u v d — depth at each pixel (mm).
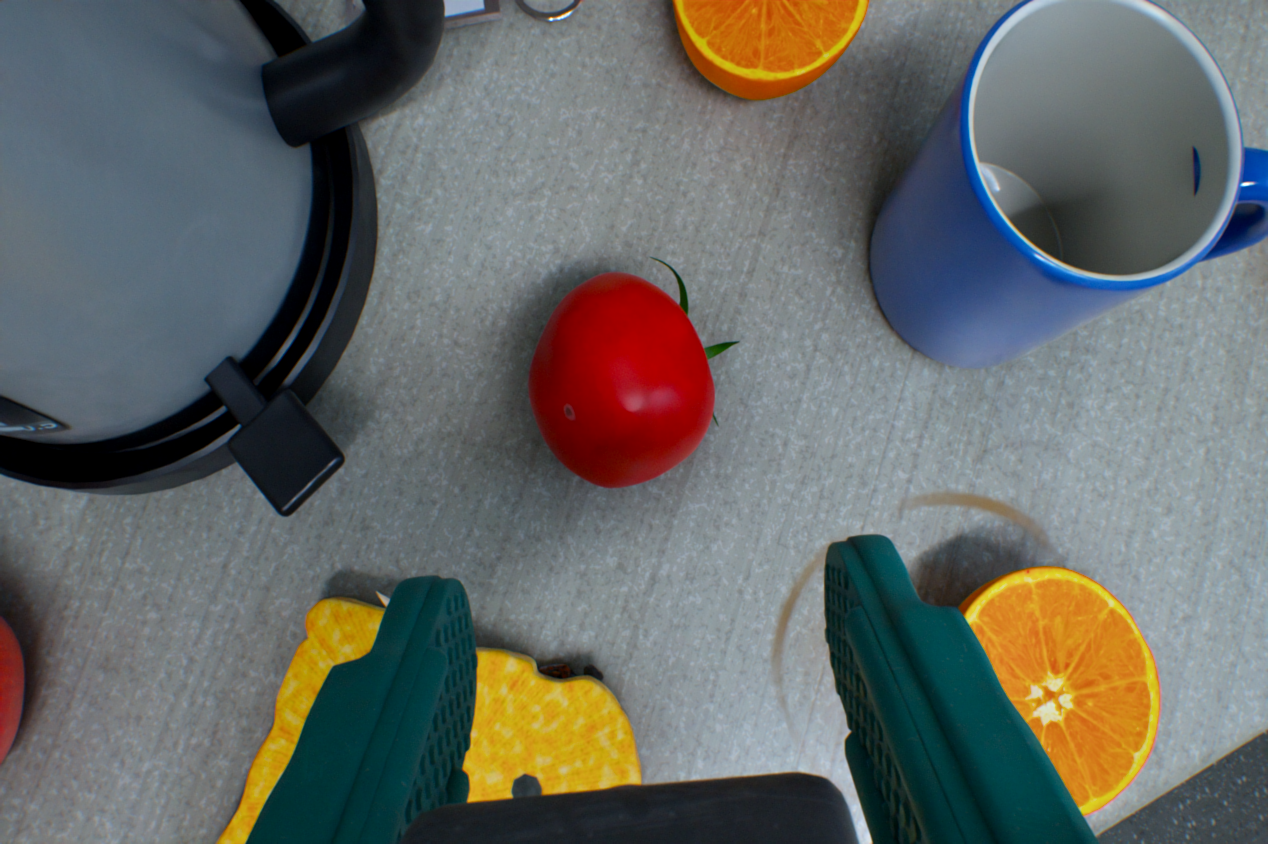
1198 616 300
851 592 135
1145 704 265
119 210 202
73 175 186
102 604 293
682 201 317
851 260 316
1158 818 1158
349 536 298
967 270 243
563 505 301
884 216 295
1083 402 310
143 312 226
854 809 289
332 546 297
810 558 300
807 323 312
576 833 54
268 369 291
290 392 264
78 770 285
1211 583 302
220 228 236
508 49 324
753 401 308
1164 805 1161
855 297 314
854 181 320
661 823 54
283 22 300
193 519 298
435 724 130
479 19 321
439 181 316
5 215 178
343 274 287
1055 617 267
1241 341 314
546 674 286
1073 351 312
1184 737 294
